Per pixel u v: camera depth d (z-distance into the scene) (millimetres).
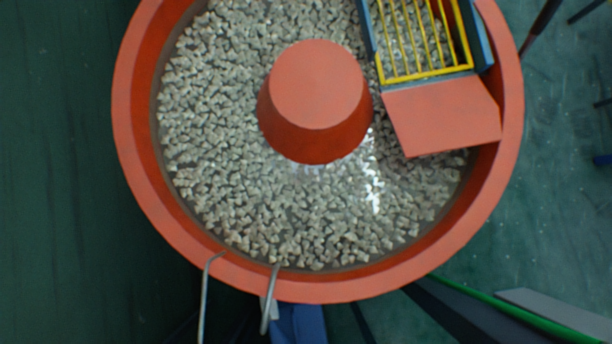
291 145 808
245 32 919
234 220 857
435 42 913
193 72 907
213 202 864
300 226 847
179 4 858
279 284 711
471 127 731
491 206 725
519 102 754
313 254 844
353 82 717
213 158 878
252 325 1452
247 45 915
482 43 778
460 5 834
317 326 1315
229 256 762
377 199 858
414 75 818
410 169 867
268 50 911
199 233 782
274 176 865
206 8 937
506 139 743
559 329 446
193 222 818
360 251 837
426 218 843
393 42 907
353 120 755
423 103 782
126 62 780
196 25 925
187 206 867
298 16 927
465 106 765
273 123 787
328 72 716
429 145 716
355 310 1389
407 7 916
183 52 912
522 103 753
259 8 927
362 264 835
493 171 735
